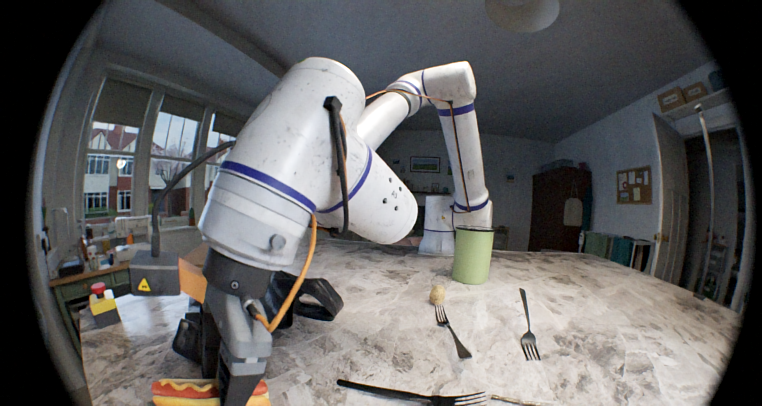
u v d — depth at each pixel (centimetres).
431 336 33.7
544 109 199.3
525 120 247.6
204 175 166.7
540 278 61.2
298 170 13.8
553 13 40.6
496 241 322.2
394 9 93.7
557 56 99.9
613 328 23.3
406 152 370.8
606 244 138.3
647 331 16.2
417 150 366.3
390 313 42.3
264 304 38.2
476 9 82.2
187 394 8.7
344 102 15.9
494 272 71.1
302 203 14.8
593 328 26.2
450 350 29.3
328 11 91.8
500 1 68.0
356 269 72.0
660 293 25.7
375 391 19.8
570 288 48.9
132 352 9.7
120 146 60.4
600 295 39.5
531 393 16.8
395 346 30.8
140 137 80.1
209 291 13.4
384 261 84.6
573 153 247.9
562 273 64.2
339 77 15.0
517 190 333.8
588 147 204.9
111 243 56.6
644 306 24.7
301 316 37.3
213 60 97.1
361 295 50.8
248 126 12.5
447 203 95.2
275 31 101.4
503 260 88.6
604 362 16.2
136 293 5.8
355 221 23.3
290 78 13.5
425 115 292.8
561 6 48.5
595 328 25.9
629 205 131.7
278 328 30.9
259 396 13.0
